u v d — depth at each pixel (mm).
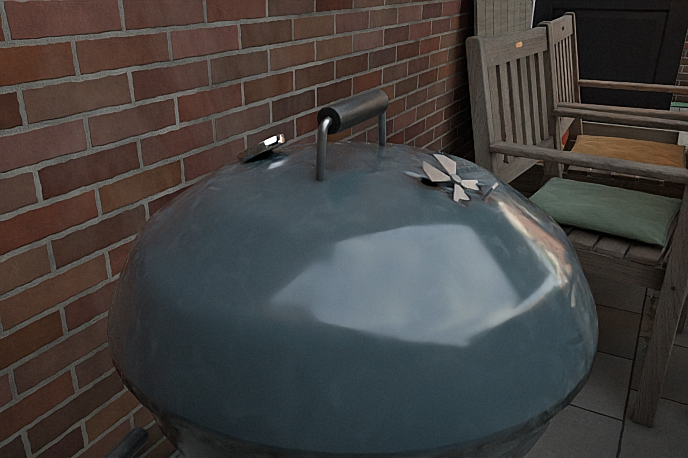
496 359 449
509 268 489
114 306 554
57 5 975
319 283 452
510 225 527
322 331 432
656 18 3535
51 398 1108
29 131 972
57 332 1092
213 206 532
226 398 442
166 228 551
